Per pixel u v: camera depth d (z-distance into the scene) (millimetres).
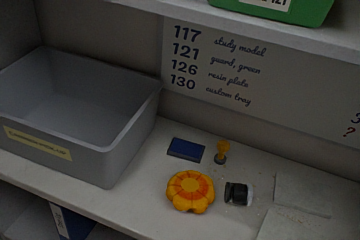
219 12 422
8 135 719
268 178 792
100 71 856
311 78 679
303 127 759
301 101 720
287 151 838
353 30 416
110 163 656
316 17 392
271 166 823
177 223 678
